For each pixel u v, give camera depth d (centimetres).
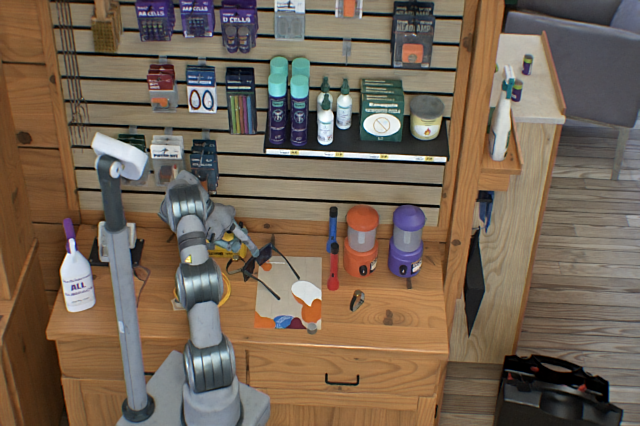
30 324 323.9
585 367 389.9
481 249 356.5
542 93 332.4
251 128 288.0
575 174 482.0
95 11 267.5
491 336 381.8
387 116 276.3
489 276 363.9
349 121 284.1
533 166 334.1
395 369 290.7
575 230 451.1
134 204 314.2
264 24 274.5
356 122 287.8
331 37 277.5
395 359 288.3
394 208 310.3
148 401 252.1
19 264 310.0
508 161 297.4
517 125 324.8
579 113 463.1
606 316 411.0
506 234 351.9
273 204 311.6
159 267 307.7
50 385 350.5
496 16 264.4
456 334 382.0
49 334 287.3
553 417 331.0
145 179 300.4
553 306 414.6
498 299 370.3
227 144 298.9
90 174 308.0
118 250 218.6
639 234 450.0
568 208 462.6
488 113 310.2
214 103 285.9
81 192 312.3
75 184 309.9
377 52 278.1
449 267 317.0
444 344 286.3
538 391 331.4
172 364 264.1
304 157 302.1
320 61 280.6
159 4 260.4
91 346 290.9
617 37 436.4
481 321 377.4
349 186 306.1
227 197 310.9
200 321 234.5
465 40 274.0
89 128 297.8
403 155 277.0
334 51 278.5
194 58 283.5
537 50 353.0
